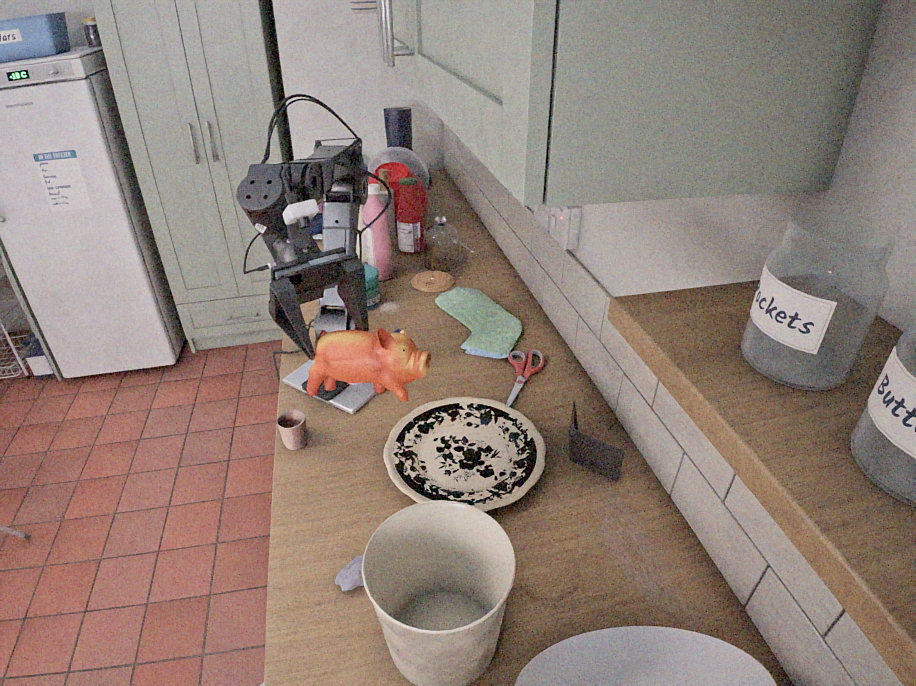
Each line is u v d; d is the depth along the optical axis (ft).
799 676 1.914
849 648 1.669
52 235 7.009
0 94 5.959
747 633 2.150
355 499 2.781
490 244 5.416
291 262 2.263
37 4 7.073
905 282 1.409
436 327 4.147
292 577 2.400
